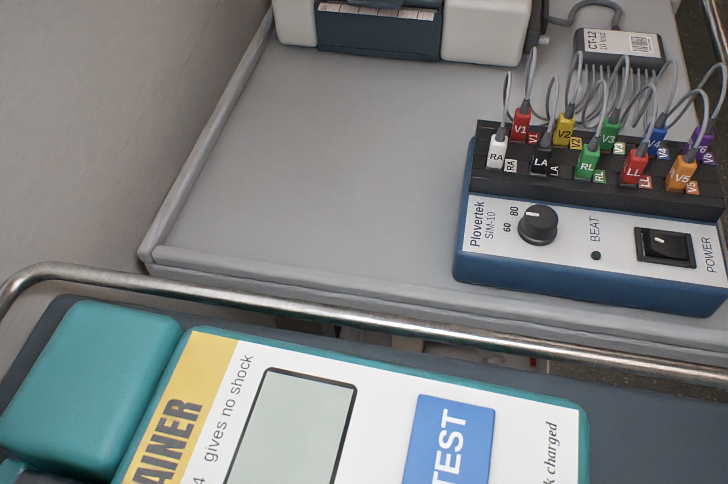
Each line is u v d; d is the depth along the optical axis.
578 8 0.643
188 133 0.607
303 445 0.219
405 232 0.461
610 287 0.393
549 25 0.632
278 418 0.225
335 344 0.330
